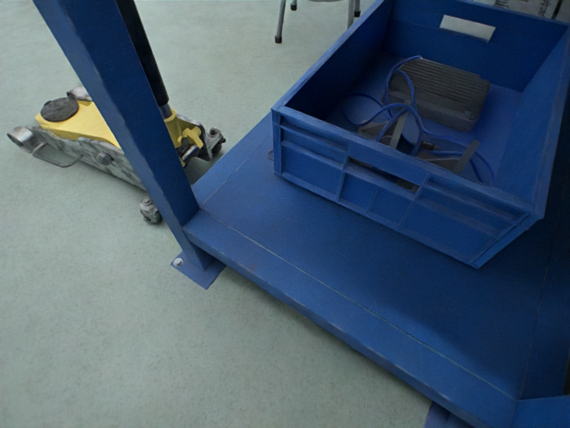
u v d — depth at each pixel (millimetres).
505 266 501
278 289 484
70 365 606
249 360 608
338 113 692
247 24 1340
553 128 447
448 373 418
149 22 1356
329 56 554
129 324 648
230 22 1351
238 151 648
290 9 1412
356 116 686
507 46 681
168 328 643
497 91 732
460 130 659
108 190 844
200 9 1420
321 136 479
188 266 714
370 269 500
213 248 527
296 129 487
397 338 443
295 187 593
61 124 862
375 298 474
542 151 423
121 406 567
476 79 689
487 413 392
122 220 790
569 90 752
